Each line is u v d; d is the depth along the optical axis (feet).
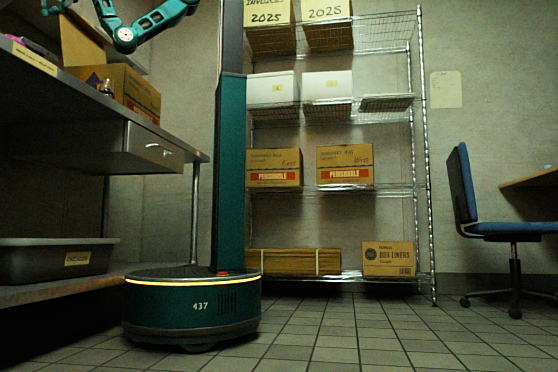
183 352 3.985
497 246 7.970
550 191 7.934
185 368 3.498
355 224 8.556
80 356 3.846
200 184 9.359
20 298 3.328
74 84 3.834
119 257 8.538
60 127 4.970
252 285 4.404
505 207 8.047
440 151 8.444
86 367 3.520
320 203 8.763
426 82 8.711
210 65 9.761
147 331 3.904
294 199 8.886
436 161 8.430
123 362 3.663
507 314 5.966
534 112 8.205
